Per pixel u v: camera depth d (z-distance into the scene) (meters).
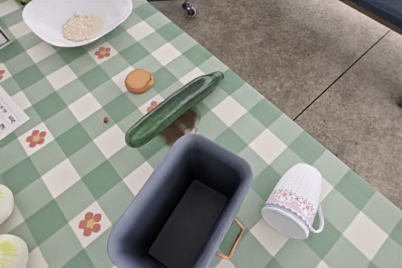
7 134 0.568
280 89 1.560
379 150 1.366
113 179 0.519
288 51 1.705
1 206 0.447
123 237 0.349
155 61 0.665
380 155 1.352
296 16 1.866
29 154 0.547
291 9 1.902
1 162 0.539
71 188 0.511
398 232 0.467
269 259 0.448
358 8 1.680
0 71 0.655
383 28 1.798
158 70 0.651
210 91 0.581
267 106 0.597
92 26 0.714
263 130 0.568
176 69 0.652
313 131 1.423
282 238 0.464
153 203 0.384
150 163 0.534
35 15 0.684
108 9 0.730
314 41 1.746
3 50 0.690
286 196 0.420
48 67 0.660
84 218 0.484
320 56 1.682
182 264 0.442
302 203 0.411
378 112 1.477
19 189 0.511
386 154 1.355
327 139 1.399
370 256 0.449
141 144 0.479
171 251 0.452
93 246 0.461
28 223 0.481
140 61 0.666
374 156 1.350
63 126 0.578
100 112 0.594
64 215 0.487
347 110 1.485
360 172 1.310
